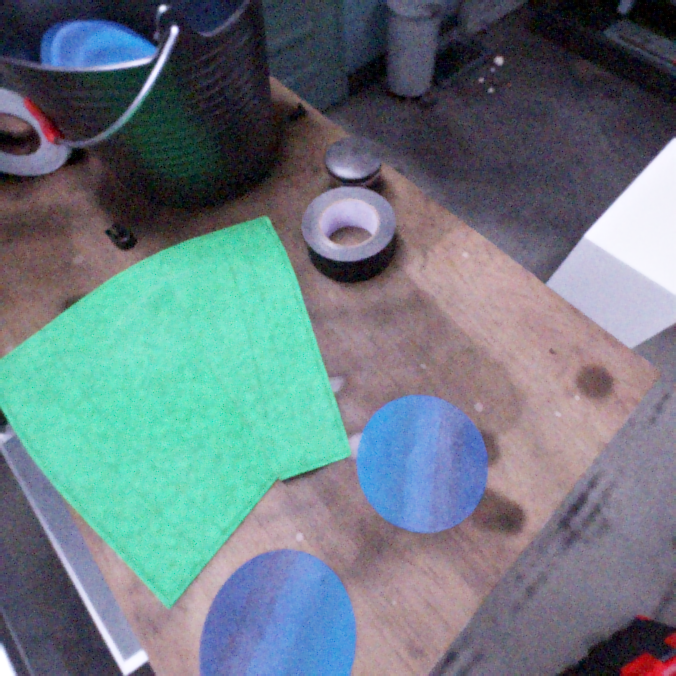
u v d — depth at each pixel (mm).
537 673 1071
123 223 552
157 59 351
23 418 428
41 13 476
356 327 481
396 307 493
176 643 345
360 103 2121
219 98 423
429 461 411
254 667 337
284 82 1801
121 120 377
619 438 1347
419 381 450
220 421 427
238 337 469
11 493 1272
